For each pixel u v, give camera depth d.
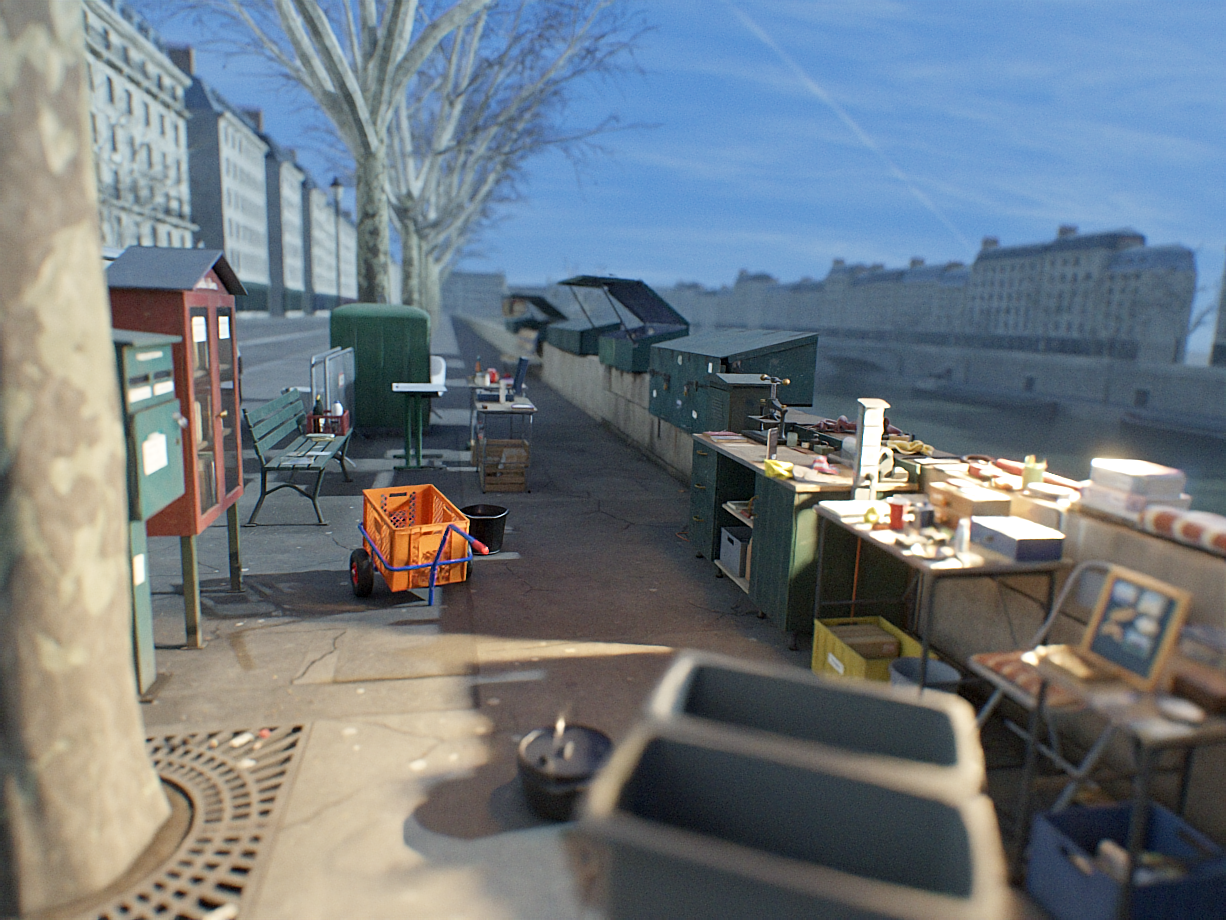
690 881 0.969
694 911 0.973
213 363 3.569
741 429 5.138
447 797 2.447
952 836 1.076
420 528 3.908
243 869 2.120
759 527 3.874
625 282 8.653
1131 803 2.156
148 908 1.954
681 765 1.215
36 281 1.803
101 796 2.046
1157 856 2.106
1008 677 2.371
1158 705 1.784
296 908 1.975
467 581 4.412
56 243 1.835
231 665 3.288
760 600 3.862
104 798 2.055
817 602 3.397
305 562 4.643
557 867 2.154
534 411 6.493
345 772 2.560
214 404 3.584
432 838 2.255
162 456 2.939
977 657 2.499
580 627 3.818
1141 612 1.959
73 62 1.877
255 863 2.123
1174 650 2.141
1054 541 2.656
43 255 1.810
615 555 4.991
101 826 2.040
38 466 1.845
